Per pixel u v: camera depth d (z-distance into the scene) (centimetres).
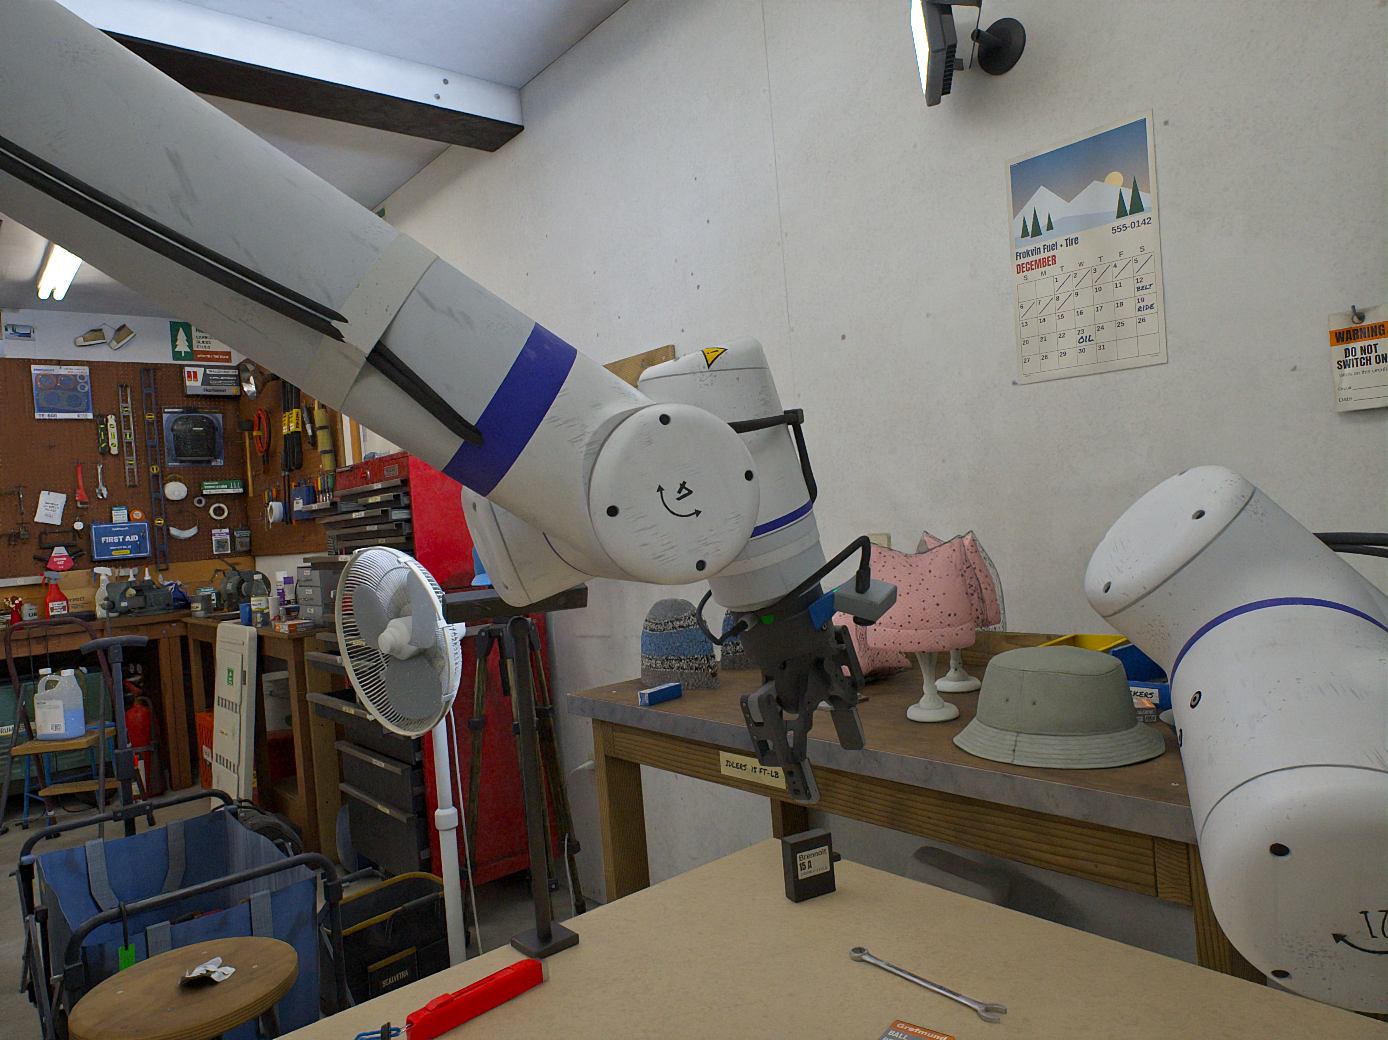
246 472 591.1
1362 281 136.5
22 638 460.2
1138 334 161.5
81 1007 146.6
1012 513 182.5
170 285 43.8
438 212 365.6
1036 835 117.5
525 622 110.6
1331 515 141.3
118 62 42.4
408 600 225.8
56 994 173.2
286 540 535.9
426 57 287.2
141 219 39.8
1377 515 136.9
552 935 111.1
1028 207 175.6
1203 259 152.9
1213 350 152.6
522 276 319.6
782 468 69.2
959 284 188.3
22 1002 271.0
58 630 469.6
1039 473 177.6
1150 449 161.4
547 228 305.5
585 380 49.6
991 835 122.5
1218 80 149.4
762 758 71.6
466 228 348.6
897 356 201.2
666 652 191.5
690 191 249.7
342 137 339.0
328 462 460.0
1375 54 133.5
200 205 42.4
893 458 203.8
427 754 287.8
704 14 241.0
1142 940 168.0
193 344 582.5
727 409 67.1
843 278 211.3
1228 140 148.9
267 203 43.5
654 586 273.3
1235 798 34.2
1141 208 159.7
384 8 258.8
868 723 147.7
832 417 216.5
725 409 67.0
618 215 275.2
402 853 297.4
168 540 568.2
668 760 175.6
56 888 231.9
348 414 48.5
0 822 391.1
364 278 44.8
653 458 49.0
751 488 51.1
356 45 276.9
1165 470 159.7
